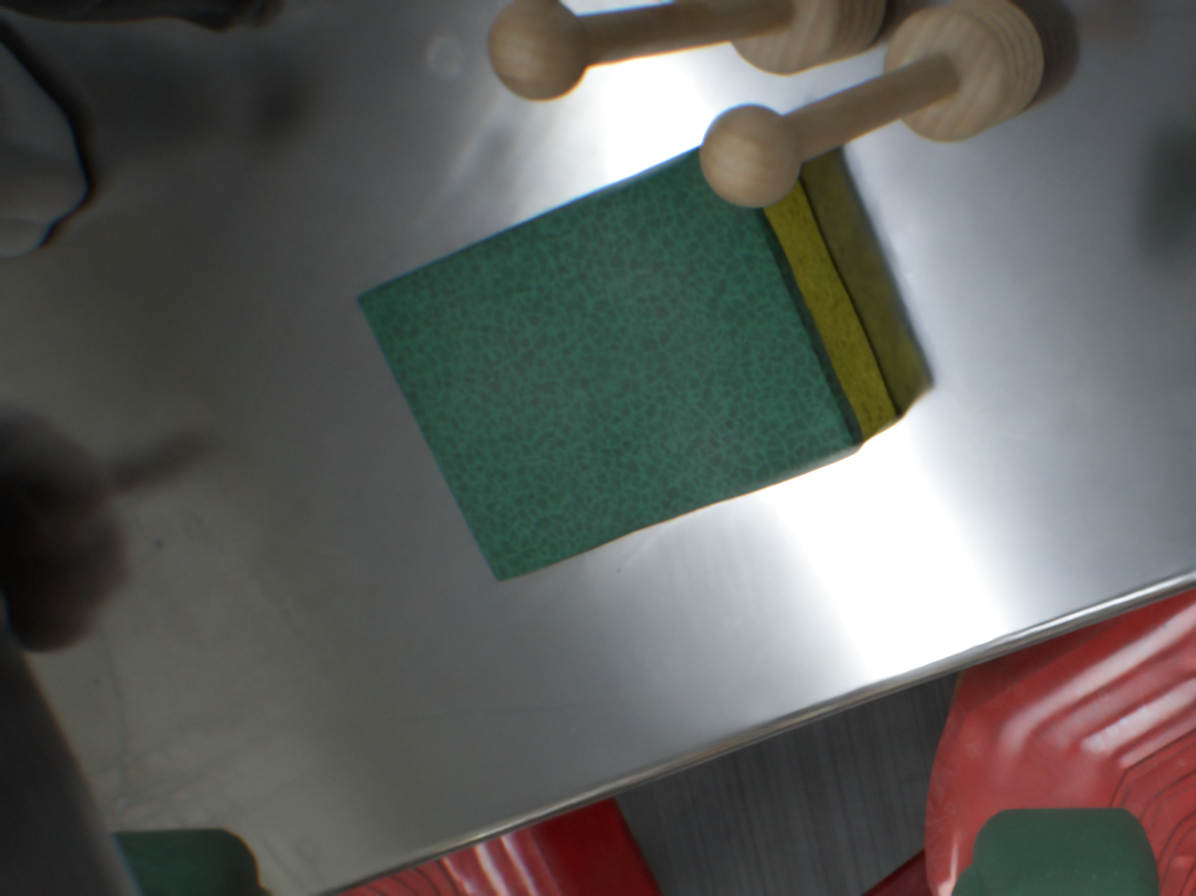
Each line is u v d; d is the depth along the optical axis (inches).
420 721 16.59
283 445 15.93
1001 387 14.10
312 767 17.07
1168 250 13.42
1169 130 13.13
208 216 15.33
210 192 15.25
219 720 17.15
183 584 16.72
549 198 14.51
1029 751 28.58
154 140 15.22
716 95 13.88
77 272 15.85
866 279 14.09
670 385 13.76
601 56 10.13
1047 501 14.33
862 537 14.84
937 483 14.51
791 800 51.16
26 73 15.14
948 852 29.68
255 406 15.86
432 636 16.23
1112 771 28.38
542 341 13.91
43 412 16.45
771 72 12.70
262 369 15.72
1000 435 14.24
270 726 17.03
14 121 14.99
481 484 14.48
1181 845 28.61
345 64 14.55
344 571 16.23
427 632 16.23
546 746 16.34
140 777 17.63
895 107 11.22
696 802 51.98
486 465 14.41
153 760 17.52
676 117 14.02
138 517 16.58
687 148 14.08
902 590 14.91
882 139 13.68
